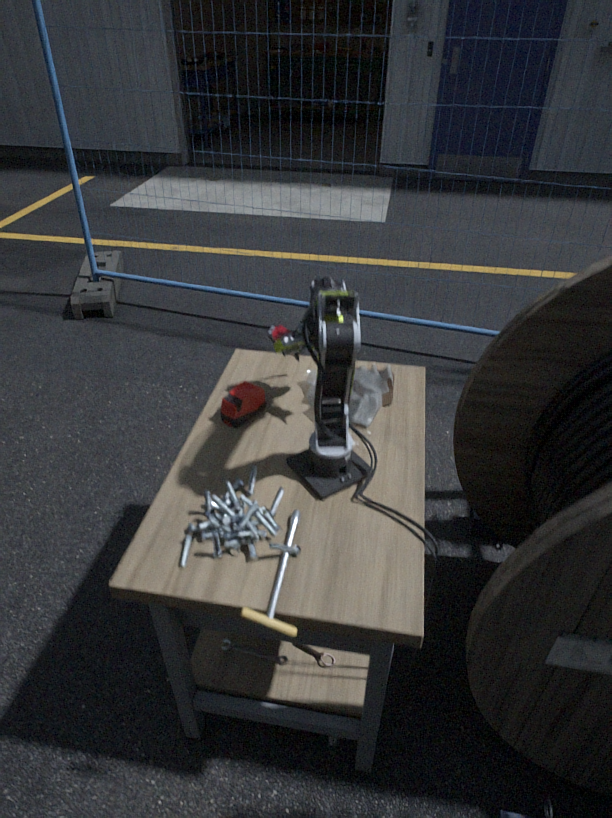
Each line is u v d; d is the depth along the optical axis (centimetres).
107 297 323.9
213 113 762.9
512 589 91.9
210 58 710.1
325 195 532.8
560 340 133.4
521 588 91.4
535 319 131.4
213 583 99.6
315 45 797.8
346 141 729.3
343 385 109.8
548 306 129.0
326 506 114.7
